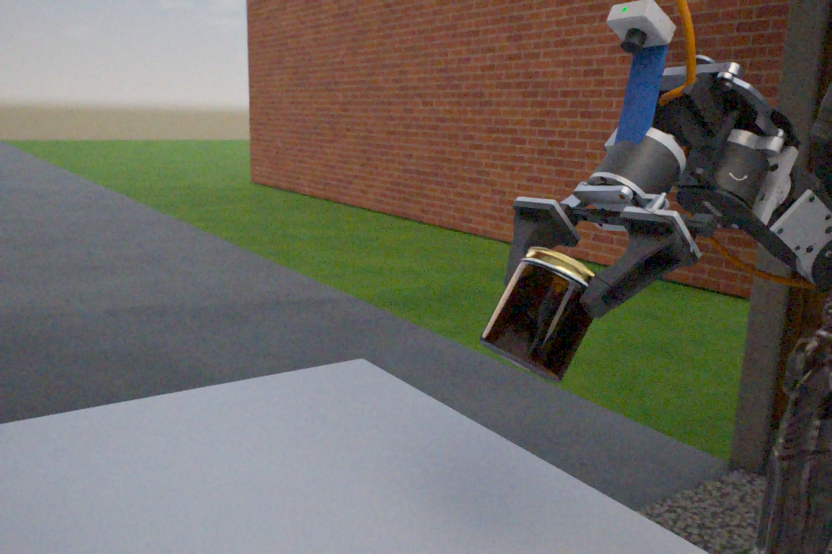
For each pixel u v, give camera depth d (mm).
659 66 553
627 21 542
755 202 638
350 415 853
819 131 666
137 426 811
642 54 567
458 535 615
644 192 546
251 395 906
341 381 960
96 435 786
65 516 630
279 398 898
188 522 625
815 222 641
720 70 574
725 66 573
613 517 648
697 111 572
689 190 620
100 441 772
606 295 516
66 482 687
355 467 729
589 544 607
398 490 686
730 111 619
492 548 598
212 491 677
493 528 627
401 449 770
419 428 822
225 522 627
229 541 599
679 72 604
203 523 624
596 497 682
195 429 806
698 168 592
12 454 739
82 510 640
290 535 610
